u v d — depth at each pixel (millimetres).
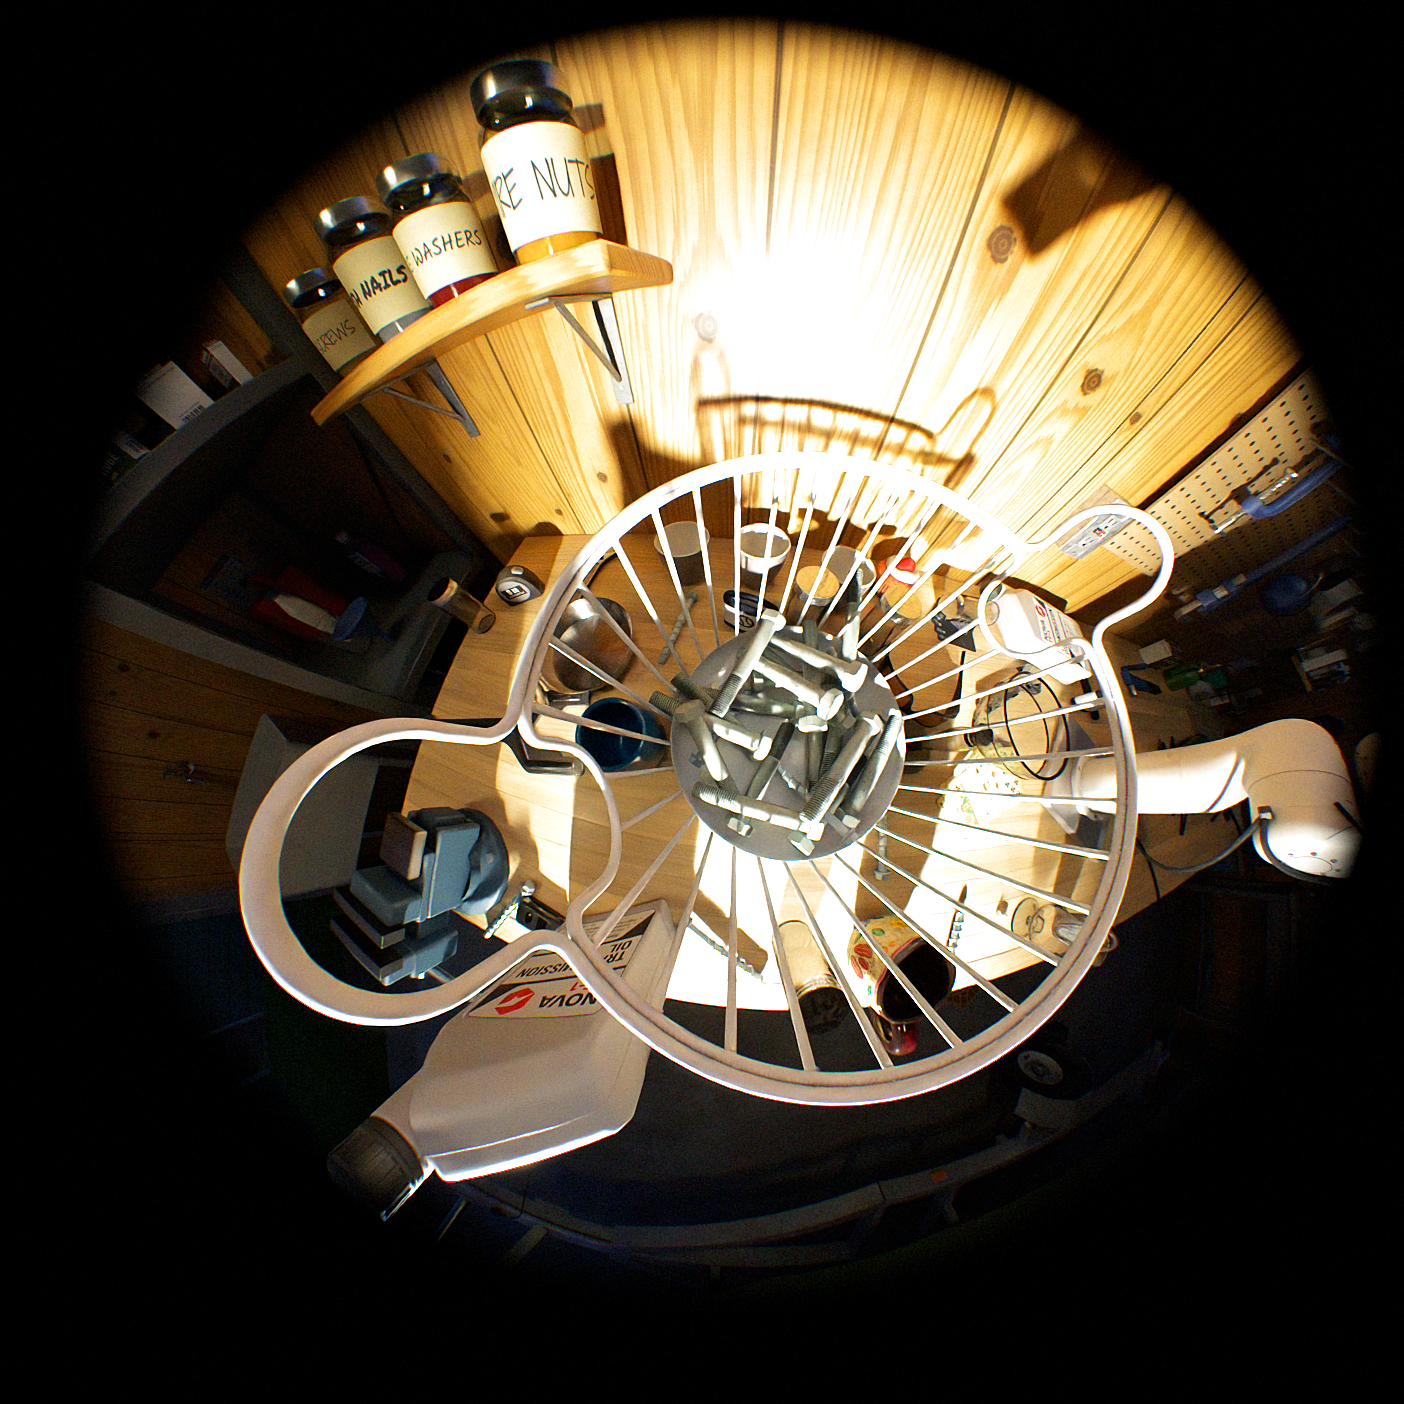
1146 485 128
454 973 617
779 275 114
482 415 229
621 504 395
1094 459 148
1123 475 139
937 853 140
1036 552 304
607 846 256
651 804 278
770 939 215
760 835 254
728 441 284
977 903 210
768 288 126
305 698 456
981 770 277
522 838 252
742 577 387
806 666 269
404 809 248
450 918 743
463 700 323
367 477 269
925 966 153
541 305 90
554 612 91
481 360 164
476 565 485
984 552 346
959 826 142
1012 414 160
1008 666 346
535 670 83
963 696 326
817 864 249
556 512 411
